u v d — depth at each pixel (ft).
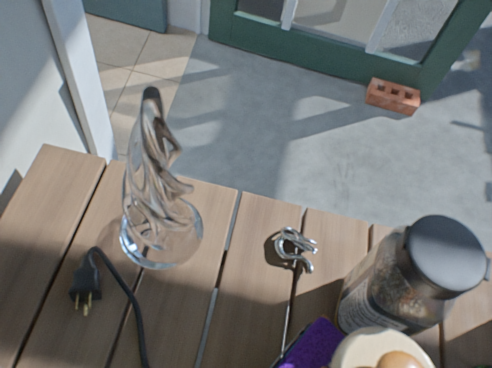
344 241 1.776
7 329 1.445
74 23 1.945
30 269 1.554
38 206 1.678
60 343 1.444
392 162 5.174
